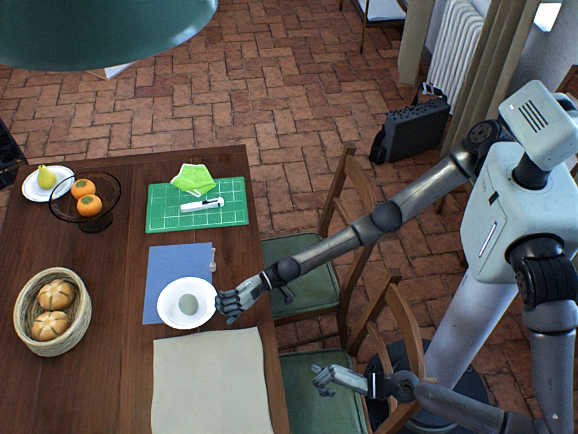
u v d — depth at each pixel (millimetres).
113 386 1362
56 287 1494
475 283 1391
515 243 1077
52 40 702
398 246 2676
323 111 3451
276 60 3874
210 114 3413
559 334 1008
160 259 1649
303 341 2112
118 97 3532
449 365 1710
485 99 2583
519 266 1058
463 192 2733
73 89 3594
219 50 3963
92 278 1596
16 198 1824
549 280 994
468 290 1434
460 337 1571
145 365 1404
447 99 3290
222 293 1395
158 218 1765
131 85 3631
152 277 1602
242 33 4146
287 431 1290
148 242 1697
